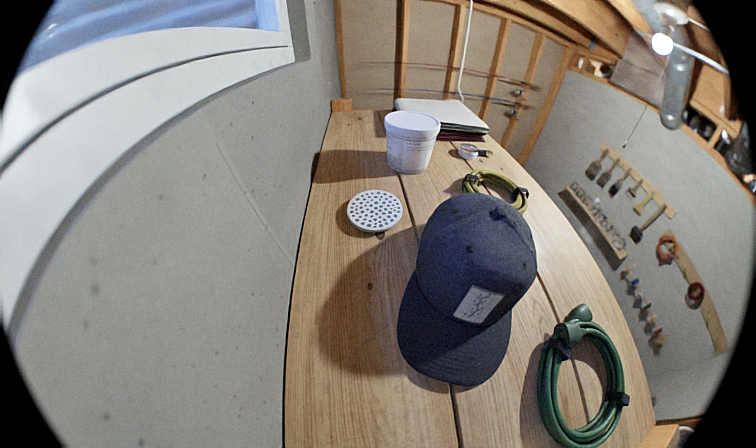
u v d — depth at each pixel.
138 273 0.053
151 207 0.064
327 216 0.344
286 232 0.262
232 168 0.141
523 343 0.185
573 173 1.227
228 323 0.115
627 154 0.676
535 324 0.199
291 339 0.205
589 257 0.257
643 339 0.448
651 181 0.516
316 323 0.221
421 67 1.209
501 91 1.324
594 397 0.103
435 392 0.162
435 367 0.172
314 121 0.456
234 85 0.168
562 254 0.270
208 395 0.071
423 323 0.205
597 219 0.946
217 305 0.108
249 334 0.138
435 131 0.347
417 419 0.143
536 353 0.172
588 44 0.652
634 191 0.645
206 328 0.092
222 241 0.126
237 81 0.185
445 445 0.118
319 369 0.183
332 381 0.174
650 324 0.430
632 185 0.673
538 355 0.170
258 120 0.183
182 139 0.084
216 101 0.111
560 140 1.308
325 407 0.153
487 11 0.781
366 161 0.465
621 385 0.083
